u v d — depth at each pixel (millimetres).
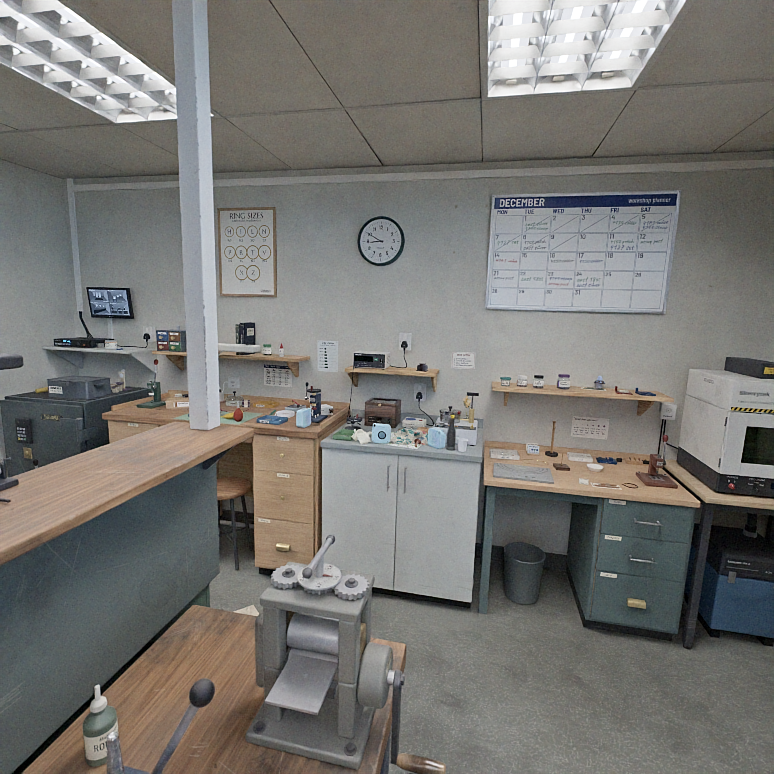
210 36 1508
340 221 2897
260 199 2990
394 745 874
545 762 1651
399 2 1316
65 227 3335
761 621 2255
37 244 3137
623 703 1914
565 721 1821
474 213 2715
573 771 1621
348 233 2898
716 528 2508
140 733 862
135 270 3275
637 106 1913
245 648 1085
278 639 840
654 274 2546
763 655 2216
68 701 884
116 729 817
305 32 1471
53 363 3310
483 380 2854
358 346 2998
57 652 853
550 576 2838
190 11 1082
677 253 2516
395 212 2814
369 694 823
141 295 3296
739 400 2069
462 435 2465
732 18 1342
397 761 884
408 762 878
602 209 2553
